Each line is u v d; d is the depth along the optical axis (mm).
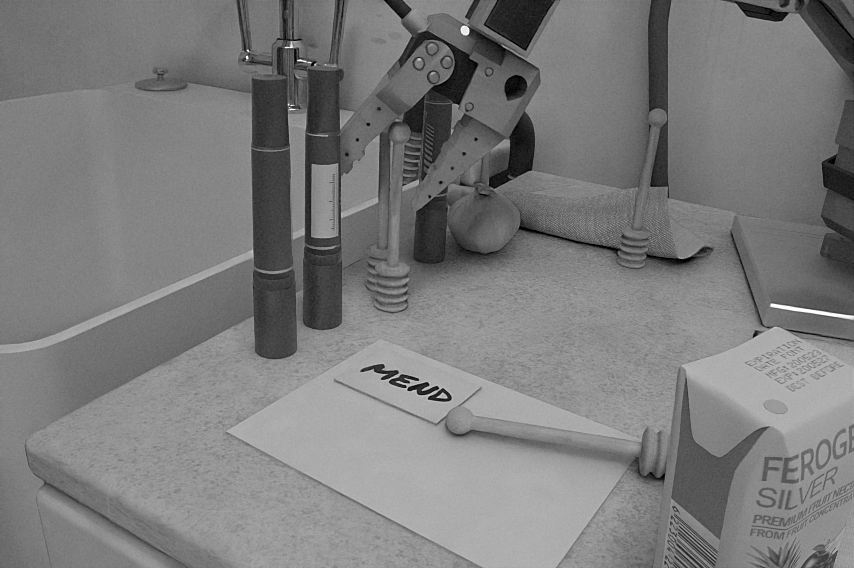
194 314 451
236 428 327
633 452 312
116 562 301
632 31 731
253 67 900
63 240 973
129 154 975
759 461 178
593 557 270
